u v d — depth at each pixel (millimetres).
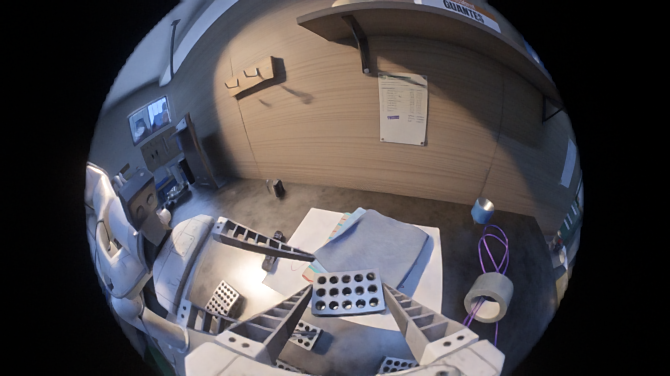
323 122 479
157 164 1341
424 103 329
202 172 713
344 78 364
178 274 82
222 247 420
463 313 187
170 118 1380
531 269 145
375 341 200
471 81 218
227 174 886
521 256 202
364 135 462
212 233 145
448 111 311
